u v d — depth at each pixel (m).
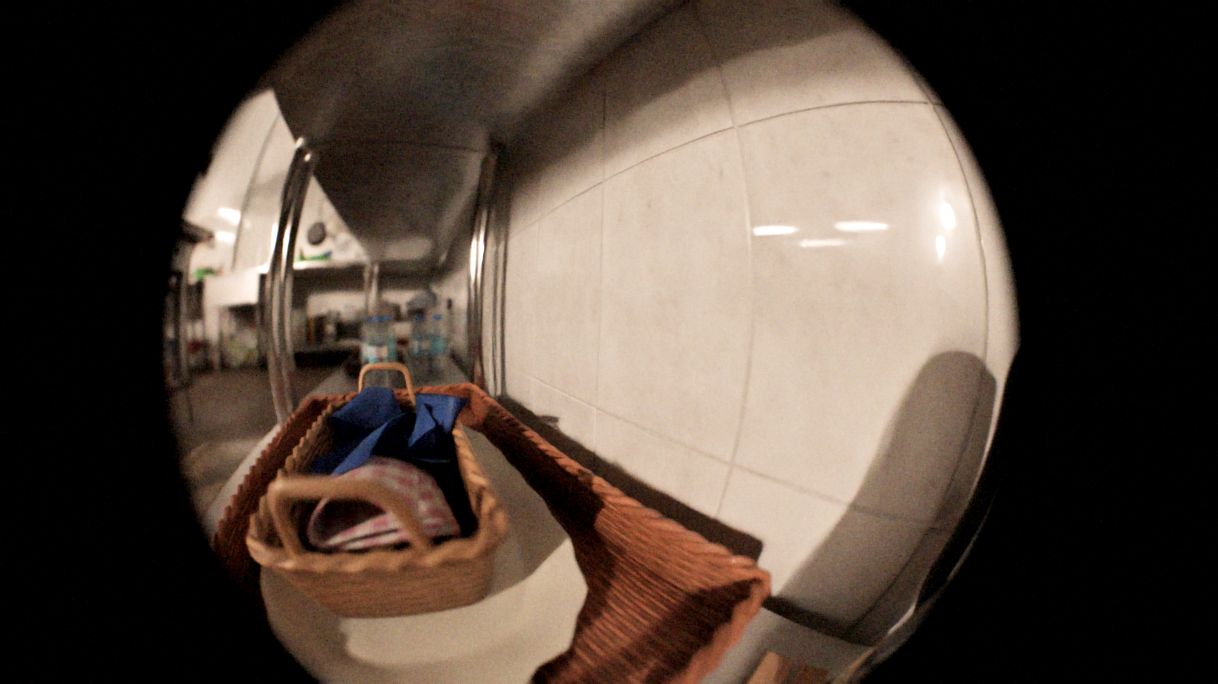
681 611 0.143
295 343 1.390
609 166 0.321
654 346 0.283
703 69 0.176
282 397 0.320
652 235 0.275
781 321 0.175
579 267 0.388
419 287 2.589
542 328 0.489
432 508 0.158
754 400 0.196
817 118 0.110
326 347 1.578
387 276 2.352
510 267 0.620
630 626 0.133
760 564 0.169
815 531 0.135
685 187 0.233
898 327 0.098
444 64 0.237
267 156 0.945
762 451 0.187
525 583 0.172
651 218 0.273
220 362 0.963
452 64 0.243
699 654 0.070
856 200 0.109
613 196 0.319
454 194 0.806
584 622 0.138
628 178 0.295
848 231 0.120
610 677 0.087
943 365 0.067
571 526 0.261
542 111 0.422
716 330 0.223
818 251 0.143
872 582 0.074
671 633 0.122
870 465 0.109
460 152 0.545
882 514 0.092
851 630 0.063
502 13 0.157
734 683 0.064
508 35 0.205
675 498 0.261
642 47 0.232
